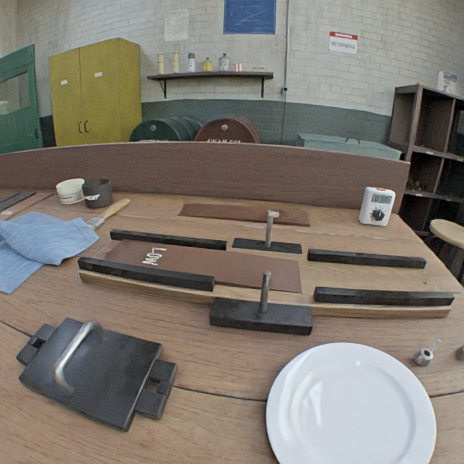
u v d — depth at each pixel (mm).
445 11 1413
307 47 1912
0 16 1646
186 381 215
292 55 1970
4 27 1777
